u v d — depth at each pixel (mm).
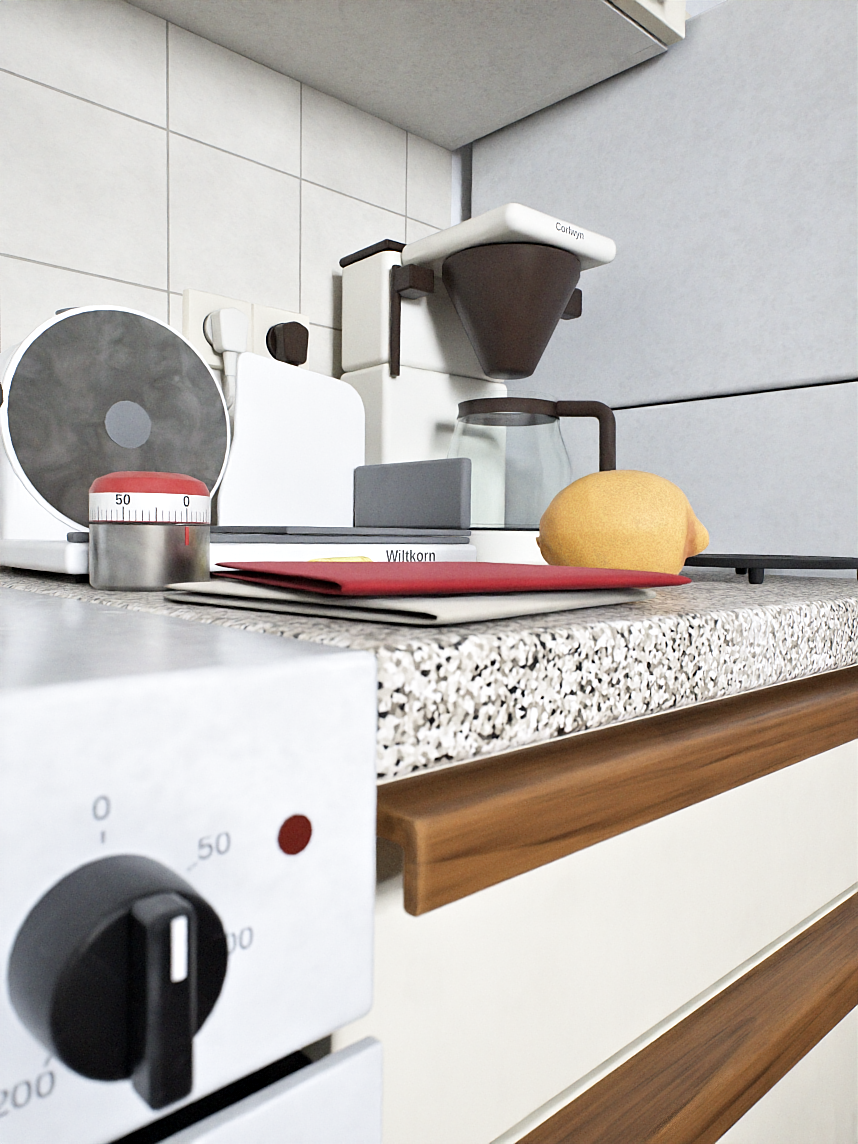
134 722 176
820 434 735
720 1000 409
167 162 794
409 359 855
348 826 217
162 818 182
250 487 711
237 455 701
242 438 704
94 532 432
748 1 774
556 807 264
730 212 790
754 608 387
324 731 210
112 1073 154
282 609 313
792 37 745
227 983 195
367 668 219
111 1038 153
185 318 806
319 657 211
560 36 803
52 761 165
